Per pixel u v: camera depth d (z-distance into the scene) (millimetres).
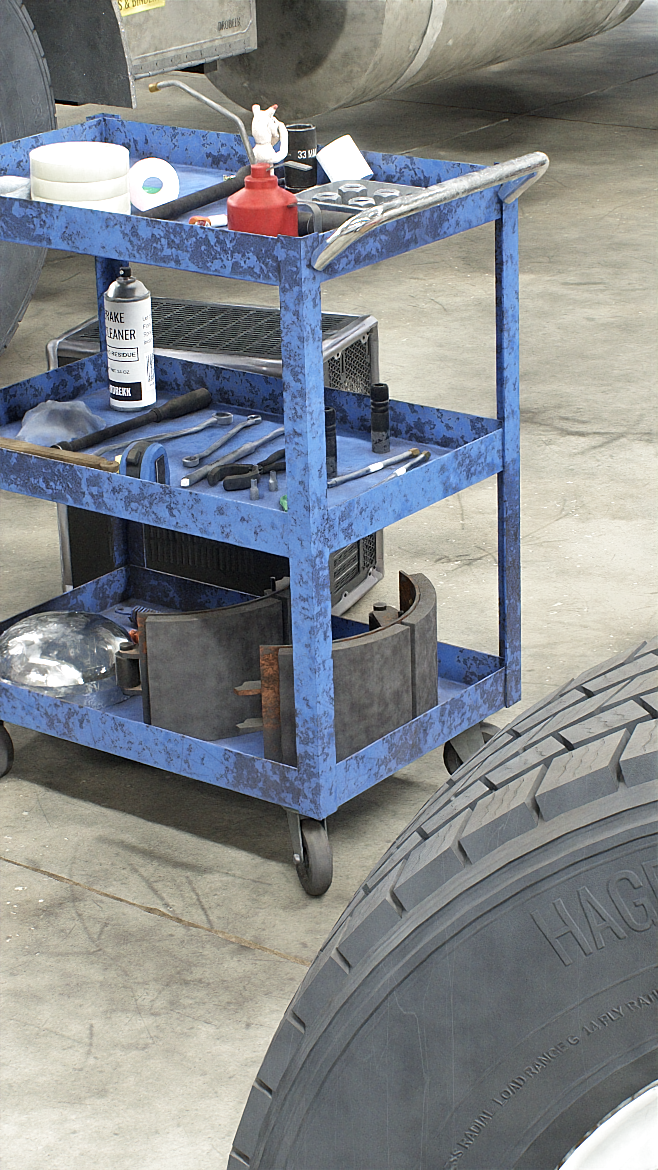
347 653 3550
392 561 4732
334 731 3475
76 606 4130
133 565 4207
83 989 3362
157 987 3362
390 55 6302
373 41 6226
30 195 3567
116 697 3845
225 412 3908
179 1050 3219
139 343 3938
